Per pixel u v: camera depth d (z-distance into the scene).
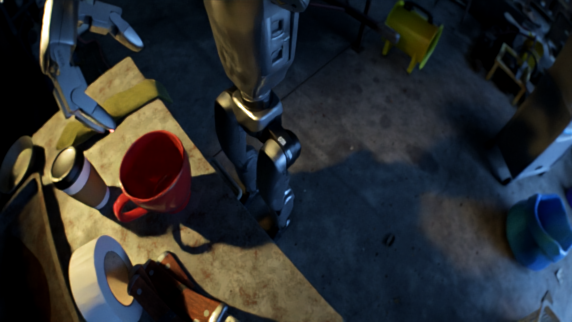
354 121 1.639
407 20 1.695
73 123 0.444
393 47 2.086
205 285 0.322
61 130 0.445
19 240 0.312
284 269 0.337
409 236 1.262
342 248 1.232
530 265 1.009
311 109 1.678
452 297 1.091
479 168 1.486
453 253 1.208
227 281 0.326
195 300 0.279
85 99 0.201
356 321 1.059
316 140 1.554
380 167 1.471
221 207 0.379
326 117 1.648
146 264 0.309
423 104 1.750
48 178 0.386
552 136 0.988
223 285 0.323
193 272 0.330
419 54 1.724
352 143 1.551
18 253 0.300
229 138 0.820
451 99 1.800
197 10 2.309
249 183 1.170
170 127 0.452
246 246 0.351
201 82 1.785
